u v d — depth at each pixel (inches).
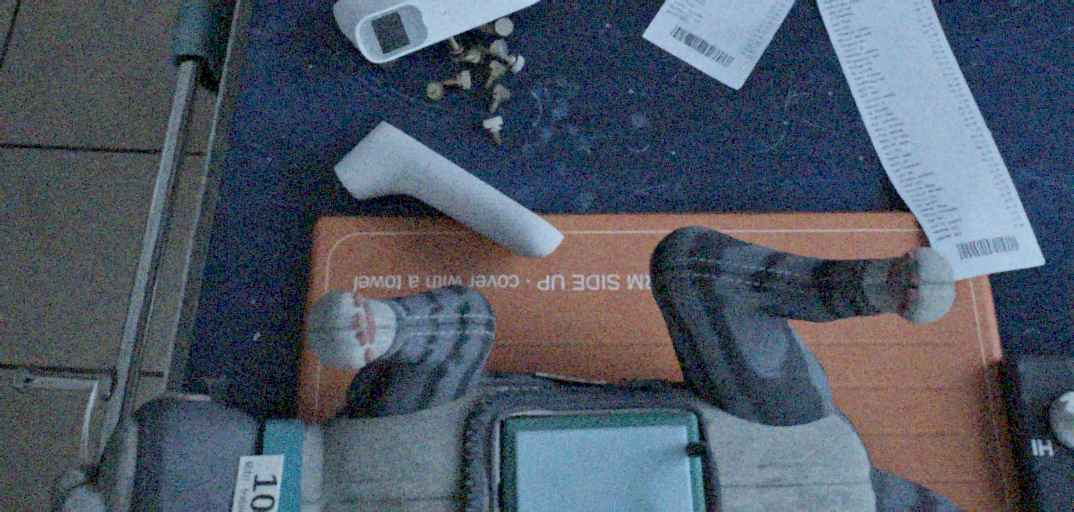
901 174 25.14
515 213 22.79
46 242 55.69
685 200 25.15
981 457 22.00
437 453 18.50
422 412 19.20
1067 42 26.55
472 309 19.26
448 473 18.28
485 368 23.07
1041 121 25.70
